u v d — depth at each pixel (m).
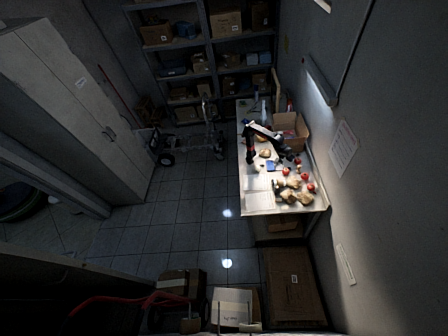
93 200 2.318
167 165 2.937
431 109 0.554
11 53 1.283
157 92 3.485
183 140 3.323
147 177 2.677
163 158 2.805
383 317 0.872
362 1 0.810
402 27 0.630
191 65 3.018
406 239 0.684
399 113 0.657
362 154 0.880
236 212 2.355
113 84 2.877
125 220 2.467
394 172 0.701
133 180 2.350
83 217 2.574
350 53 0.883
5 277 1.129
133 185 2.340
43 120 1.490
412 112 0.610
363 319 1.040
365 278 0.965
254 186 1.520
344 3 0.936
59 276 1.264
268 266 1.757
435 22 0.536
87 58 2.459
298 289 1.616
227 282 1.893
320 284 1.678
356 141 0.914
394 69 0.666
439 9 0.527
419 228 0.628
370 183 0.842
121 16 2.625
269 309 1.723
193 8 2.560
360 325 1.081
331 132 1.177
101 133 1.908
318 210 1.337
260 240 1.934
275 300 1.588
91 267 1.259
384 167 0.748
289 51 1.977
